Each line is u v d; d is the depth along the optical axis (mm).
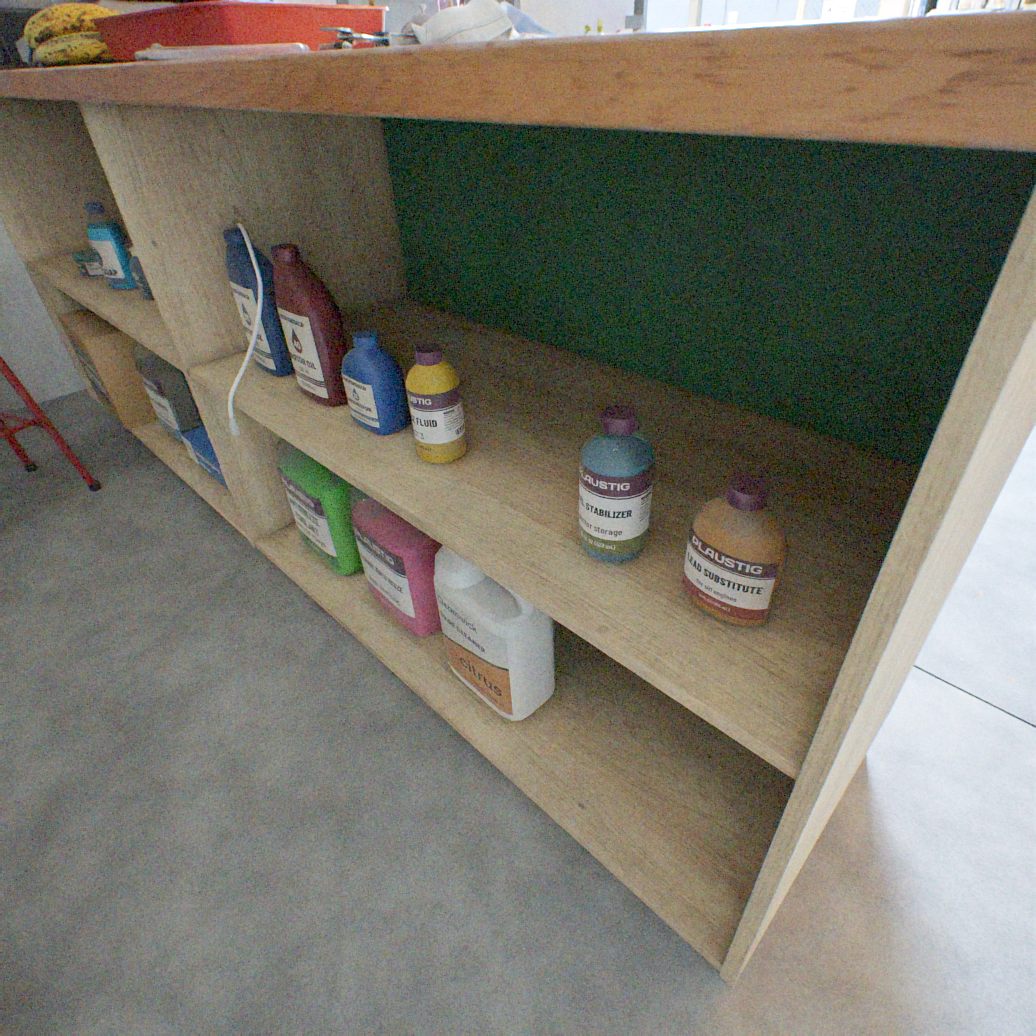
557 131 937
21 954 825
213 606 1347
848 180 703
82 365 1893
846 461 804
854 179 699
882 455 813
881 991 770
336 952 818
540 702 979
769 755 482
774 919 836
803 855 694
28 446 1948
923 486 305
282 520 1386
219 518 1609
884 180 680
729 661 546
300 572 1267
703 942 724
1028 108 199
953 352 708
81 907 869
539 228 1046
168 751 1064
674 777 889
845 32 222
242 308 1028
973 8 5615
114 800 995
